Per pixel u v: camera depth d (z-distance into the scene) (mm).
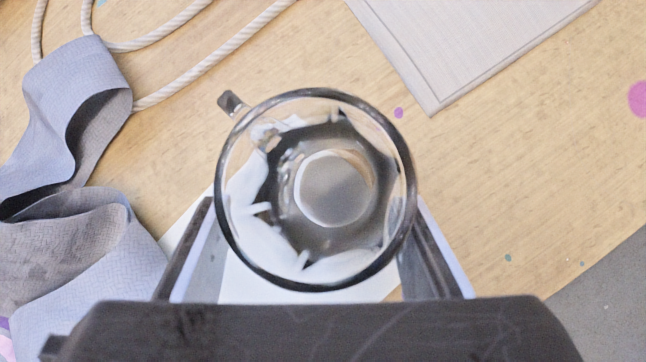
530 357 59
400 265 124
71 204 211
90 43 217
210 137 230
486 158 212
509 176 210
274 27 227
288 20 226
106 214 215
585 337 1030
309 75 224
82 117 232
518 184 209
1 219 220
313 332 64
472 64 209
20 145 245
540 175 208
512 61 208
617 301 1021
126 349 59
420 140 216
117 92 229
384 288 214
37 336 187
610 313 1023
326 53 223
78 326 68
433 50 210
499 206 210
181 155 232
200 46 232
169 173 233
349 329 65
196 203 227
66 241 197
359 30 221
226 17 230
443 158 214
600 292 1028
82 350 58
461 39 208
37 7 240
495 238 210
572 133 206
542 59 209
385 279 214
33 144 242
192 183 231
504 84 211
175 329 63
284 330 64
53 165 234
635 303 1014
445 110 215
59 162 234
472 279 211
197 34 232
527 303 70
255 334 63
